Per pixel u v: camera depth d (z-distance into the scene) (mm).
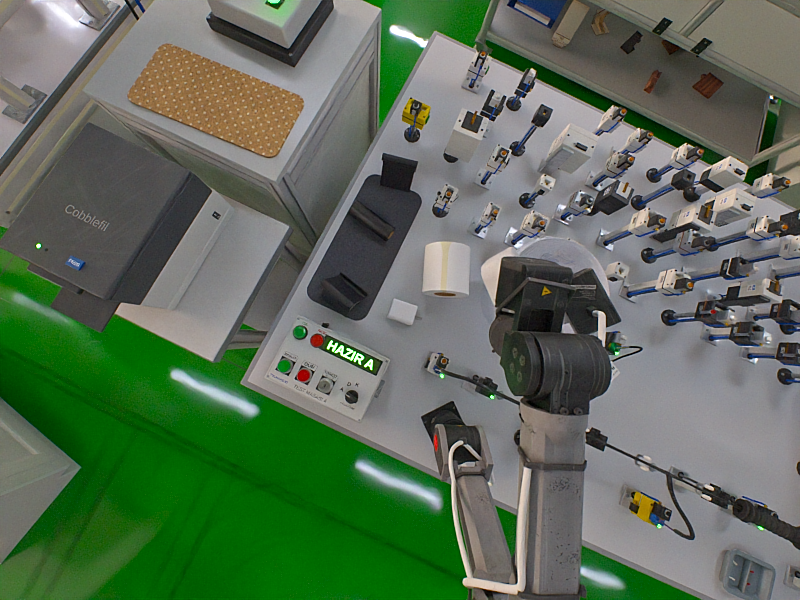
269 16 609
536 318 311
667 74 1757
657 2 1294
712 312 623
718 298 770
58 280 499
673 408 719
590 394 255
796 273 750
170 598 1324
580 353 253
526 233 669
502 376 701
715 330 739
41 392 1418
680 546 669
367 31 709
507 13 1738
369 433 659
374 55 807
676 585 655
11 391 1408
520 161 795
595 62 1729
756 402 737
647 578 1487
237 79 658
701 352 747
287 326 683
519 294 304
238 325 697
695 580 659
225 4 610
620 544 660
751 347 747
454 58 832
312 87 673
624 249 777
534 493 257
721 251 798
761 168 1944
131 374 1462
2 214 739
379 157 766
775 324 776
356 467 1472
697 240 644
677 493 687
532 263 310
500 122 809
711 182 740
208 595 1338
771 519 562
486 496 443
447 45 837
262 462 1444
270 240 712
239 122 642
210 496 1404
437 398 682
